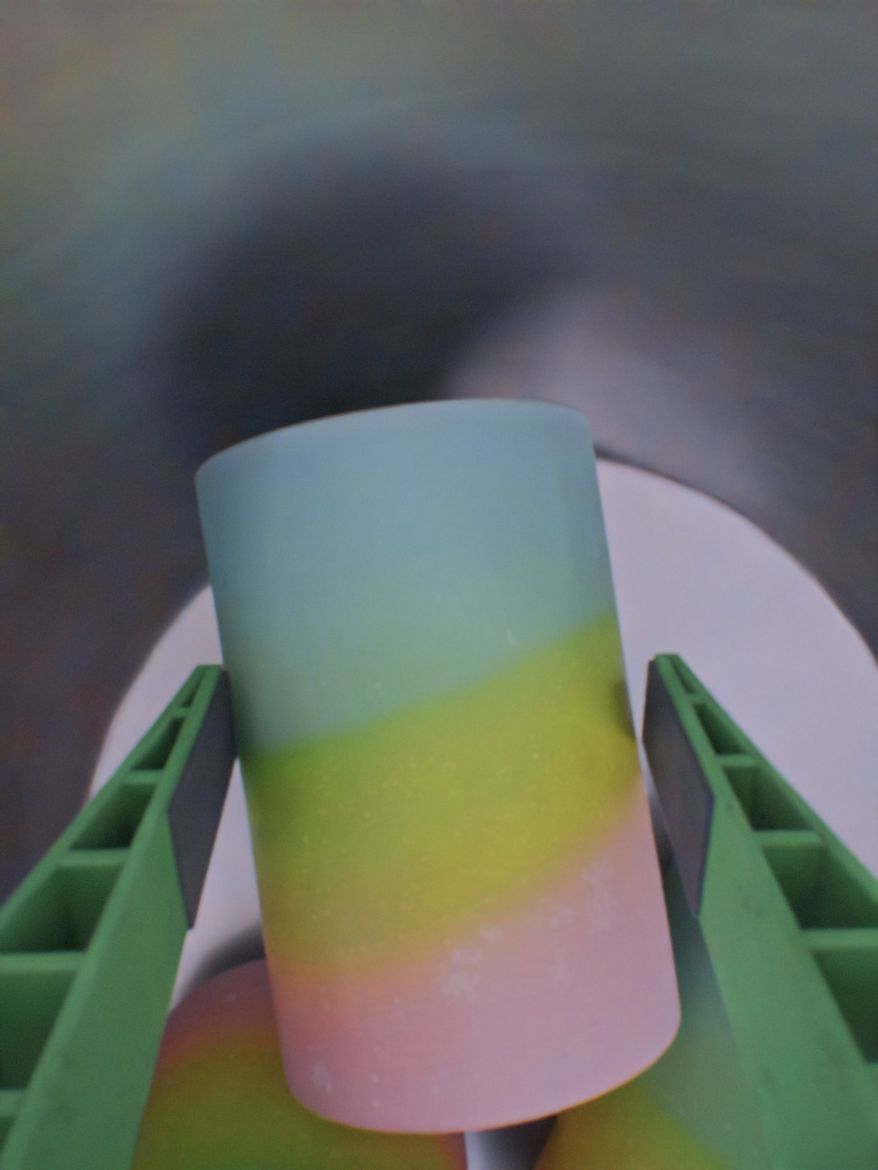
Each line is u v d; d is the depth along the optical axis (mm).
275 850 147
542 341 175
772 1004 103
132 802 128
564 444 151
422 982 135
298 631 141
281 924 148
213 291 140
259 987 191
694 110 124
